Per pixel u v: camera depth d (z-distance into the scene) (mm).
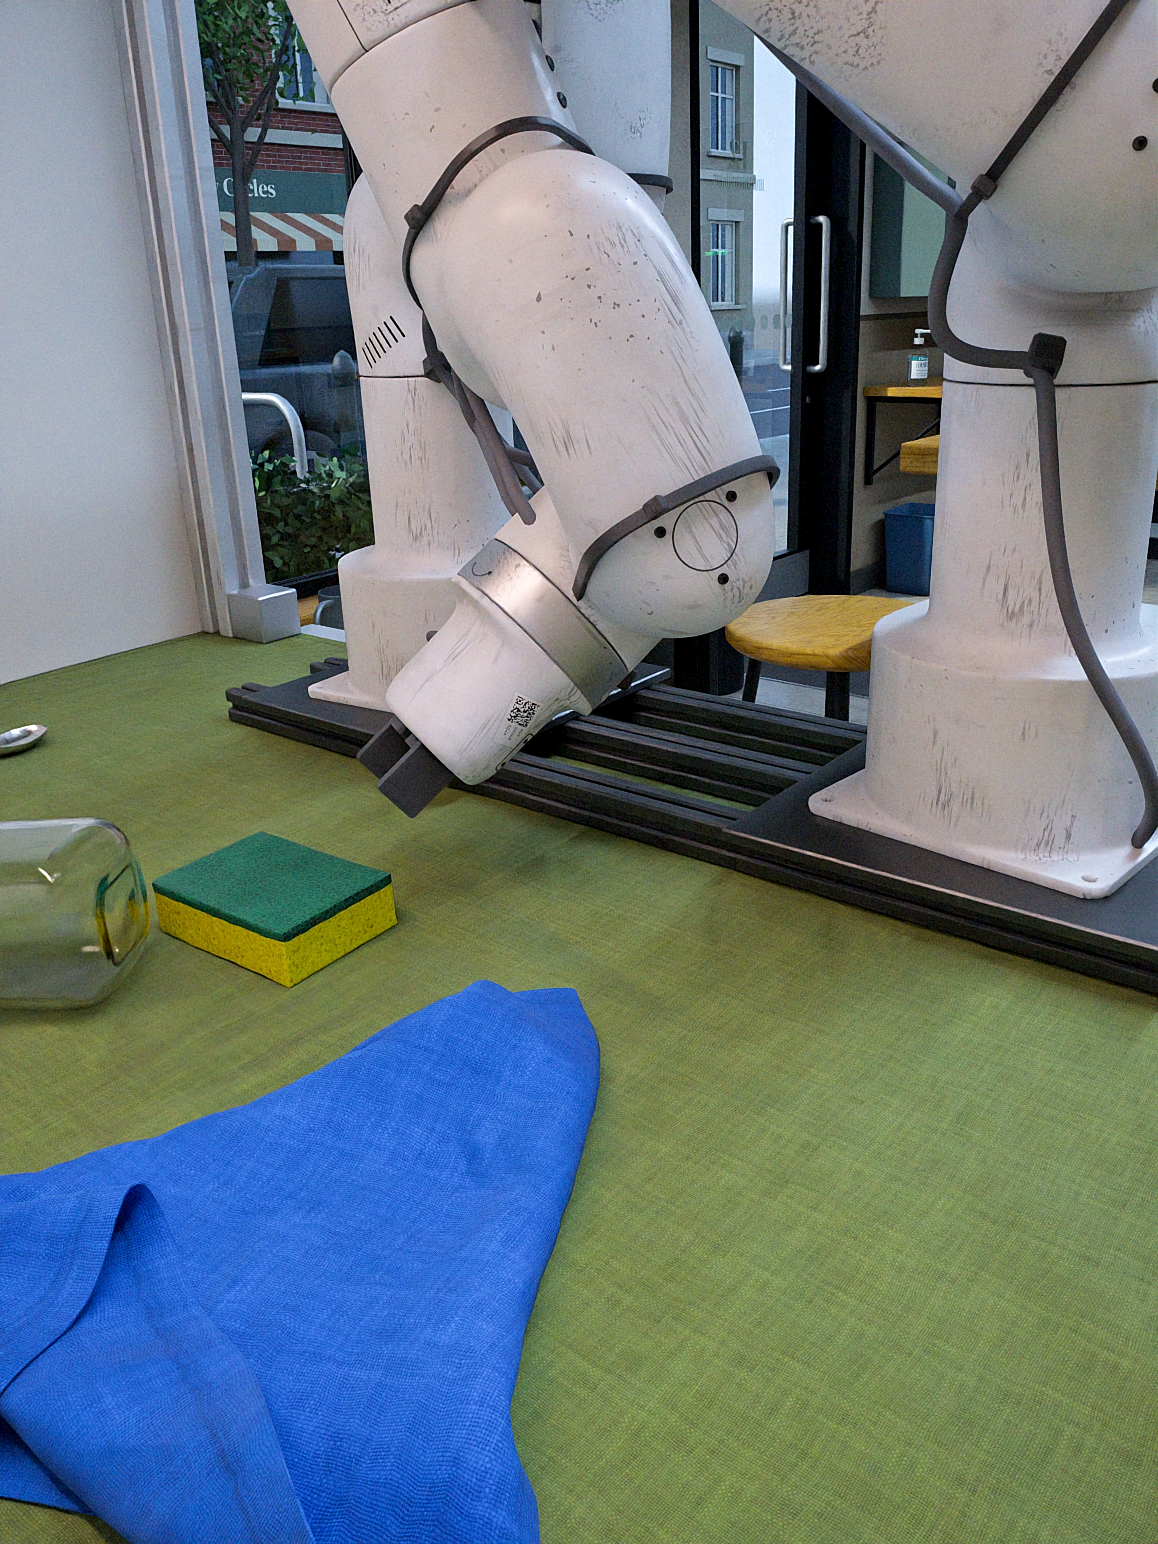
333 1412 256
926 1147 345
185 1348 264
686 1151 347
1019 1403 262
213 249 840
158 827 583
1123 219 310
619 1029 407
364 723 636
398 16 393
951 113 304
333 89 420
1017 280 411
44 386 807
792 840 481
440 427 610
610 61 502
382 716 646
